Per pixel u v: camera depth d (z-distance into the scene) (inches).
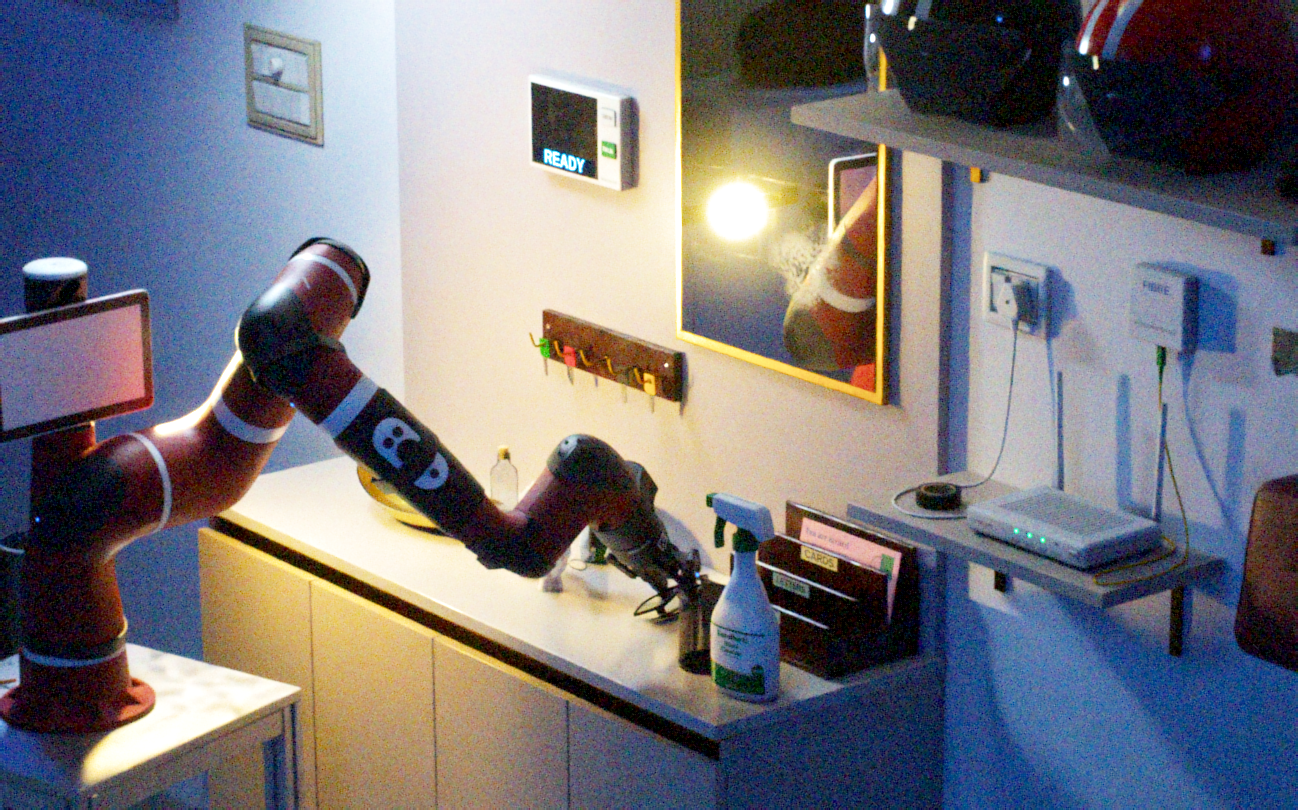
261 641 207.54
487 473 212.01
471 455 212.99
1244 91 151.64
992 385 177.54
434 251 212.32
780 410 189.63
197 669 198.97
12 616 232.98
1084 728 176.65
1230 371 164.83
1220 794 170.07
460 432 213.48
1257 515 159.81
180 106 233.62
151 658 200.66
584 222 200.25
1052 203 172.02
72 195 246.90
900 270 180.26
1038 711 179.05
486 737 190.90
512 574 196.08
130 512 186.87
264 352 176.28
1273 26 153.36
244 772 211.71
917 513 173.59
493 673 189.32
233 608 209.39
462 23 206.08
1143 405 169.59
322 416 177.27
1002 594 179.64
